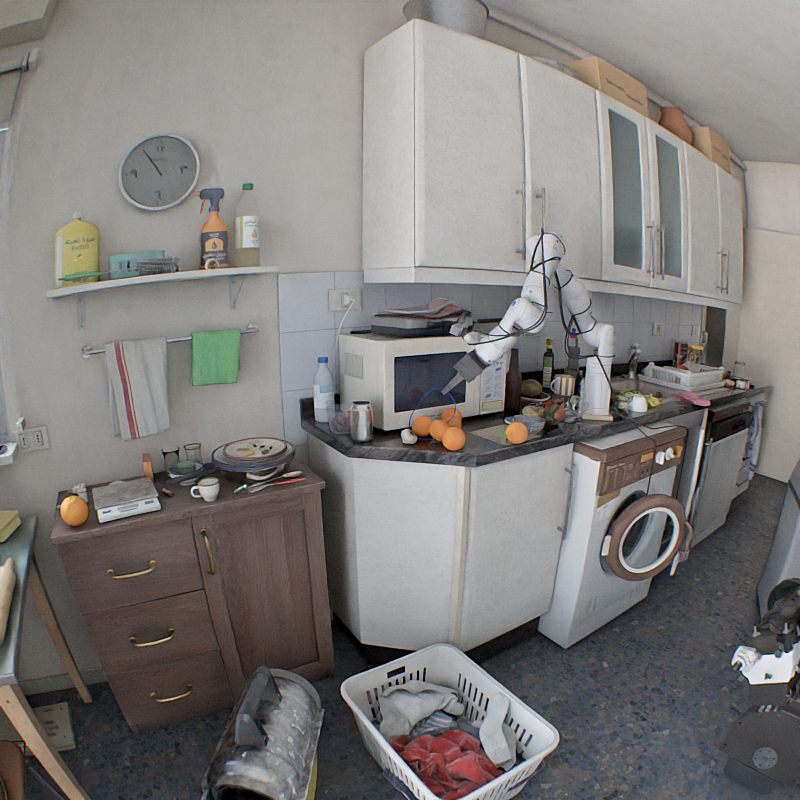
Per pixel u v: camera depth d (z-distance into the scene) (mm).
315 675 1728
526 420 1647
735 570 2317
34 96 925
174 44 1110
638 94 1844
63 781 800
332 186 1588
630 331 2670
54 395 1300
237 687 1525
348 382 1719
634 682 1657
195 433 1594
